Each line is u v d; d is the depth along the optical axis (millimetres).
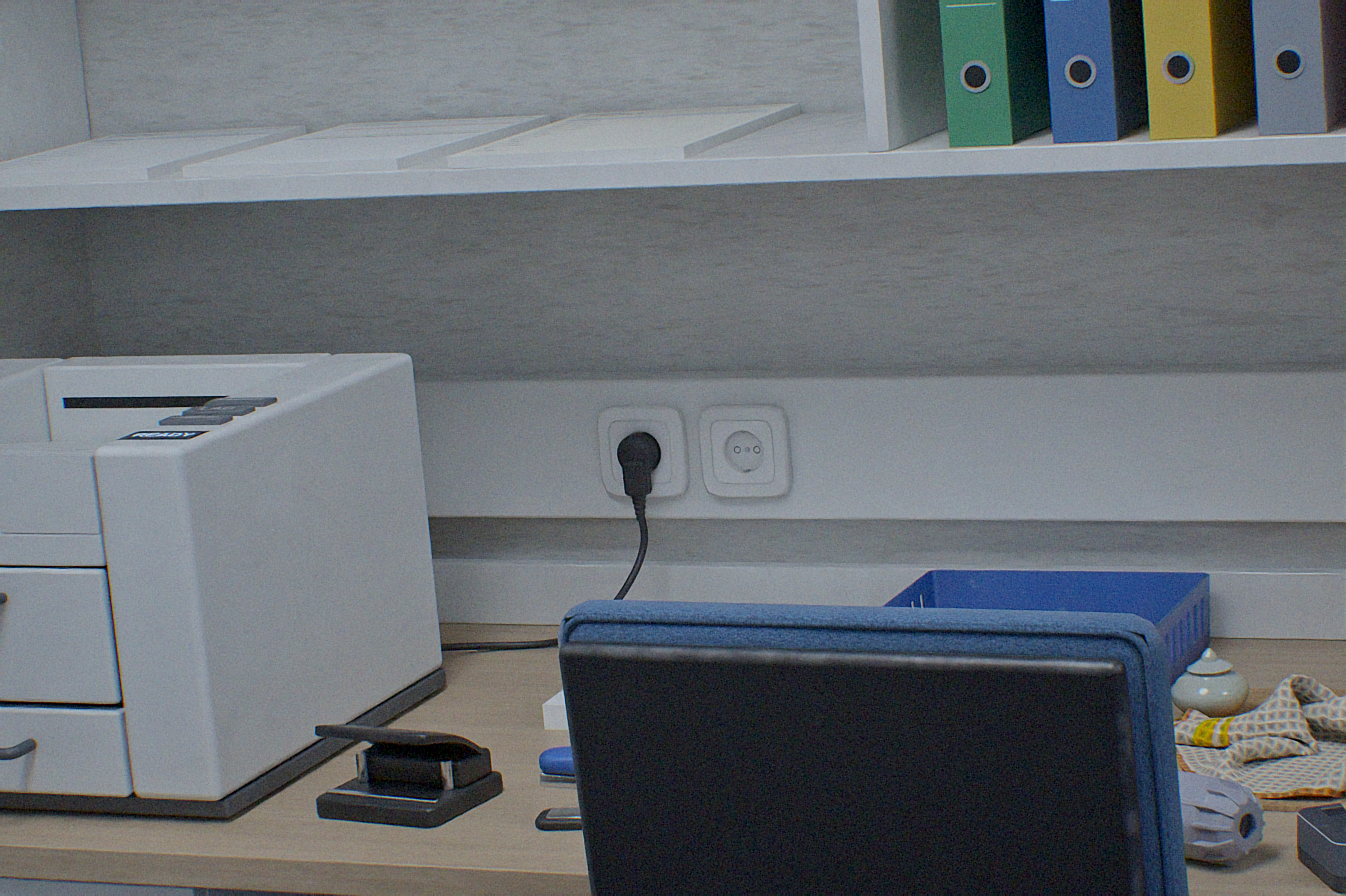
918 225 3045
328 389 2853
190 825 2705
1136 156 2636
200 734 2678
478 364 3242
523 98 3167
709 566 3170
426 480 3234
